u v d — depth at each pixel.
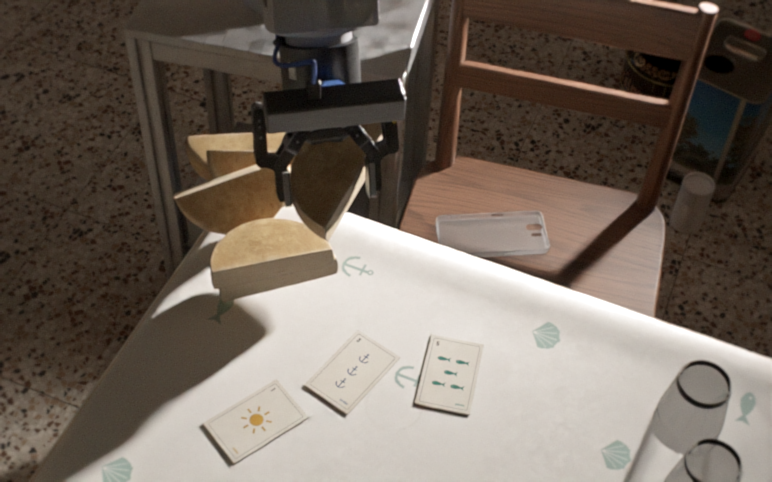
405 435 1.256
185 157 2.514
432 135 2.585
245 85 2.662
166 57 1.783
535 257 1.795
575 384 1.306
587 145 2.585
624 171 2.540
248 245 1.314
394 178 1.872
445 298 1.373
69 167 2.482
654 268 1.790
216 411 1.265
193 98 2.632
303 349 1.321
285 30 1.025
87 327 2.226
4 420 2.091
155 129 1.912
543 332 1.348
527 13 1.699
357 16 1.032
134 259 2.333
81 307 2.254
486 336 1.342
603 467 1.241
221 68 1.775
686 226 2.415
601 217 1.851
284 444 1.243
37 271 2.305
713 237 2.431
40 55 2.700
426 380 1.300
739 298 2.333
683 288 2.343
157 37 1.753
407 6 1.813
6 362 2.168
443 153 1.884
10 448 2.056
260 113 1.104
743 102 2.276
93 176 2.470
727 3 2.921
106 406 1.258
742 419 1.284
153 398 1.271
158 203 2.059
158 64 1.830
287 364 1.307
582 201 1.871
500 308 1.367
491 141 2.580
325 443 1.246
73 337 2.210
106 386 1.275
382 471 1.228
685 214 2.392
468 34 2.804
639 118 1.763
